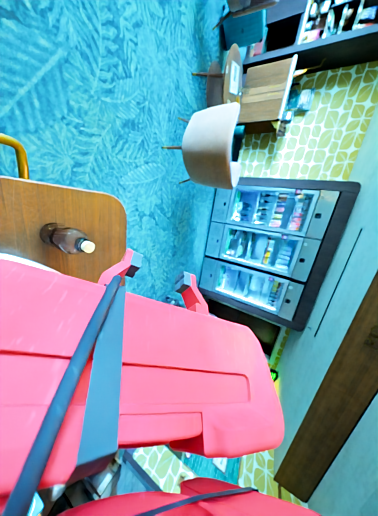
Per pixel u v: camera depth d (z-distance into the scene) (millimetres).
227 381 108
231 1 1647
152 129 1519
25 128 809
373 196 2060
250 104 3087
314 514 69
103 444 54
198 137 1478
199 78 1962
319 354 2297
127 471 2967
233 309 4922
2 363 60
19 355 64
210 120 1450
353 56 2598
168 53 1466
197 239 3185
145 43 1251
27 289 76
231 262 3617
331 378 1968
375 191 2047
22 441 52
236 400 103
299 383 2670
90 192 305
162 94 1521
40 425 50
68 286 86
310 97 2982
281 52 2734
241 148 3755
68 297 83
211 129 1414
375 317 1680
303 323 2982
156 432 61
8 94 737
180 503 74
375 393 1802
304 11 2549
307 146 3201
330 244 2598
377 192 1999
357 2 2364
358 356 1805
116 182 1325
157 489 2364
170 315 111
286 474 2483
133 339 89
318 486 2281
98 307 79
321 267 2706
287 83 2768
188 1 1521
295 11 2595
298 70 2889
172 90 1621
